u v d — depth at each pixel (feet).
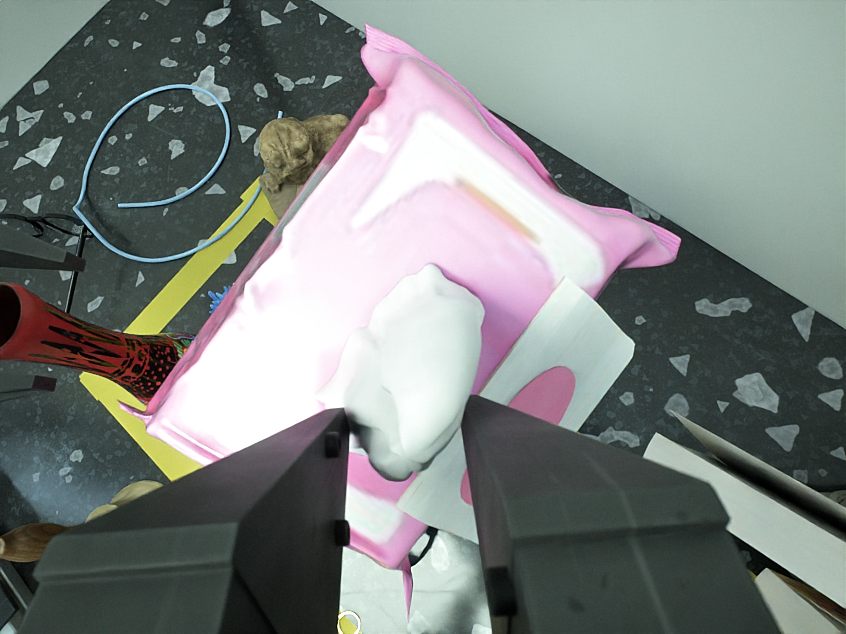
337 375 0.583
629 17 1.133
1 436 1.824
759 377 1.454
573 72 1.390
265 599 0.243
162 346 1.350
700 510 0.203
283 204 1.736
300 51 2.039
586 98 1.436
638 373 1.512
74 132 2.135
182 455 1.688
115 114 2.121
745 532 0.965
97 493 1.706
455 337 0.407
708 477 1.033
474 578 1.447
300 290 0.600
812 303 1.458
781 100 1.040
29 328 0.949
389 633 1.448
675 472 0.227
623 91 1.319
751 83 1.056
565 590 0.192
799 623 0.952
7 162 2.157
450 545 1.480
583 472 0.240
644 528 0.201
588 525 0.203
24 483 1.761
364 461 0.610
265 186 1.765
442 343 0.400
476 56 1.632
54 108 2.190
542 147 1.752
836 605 1.013
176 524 0.226
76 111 2.163
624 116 1.389
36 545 1.216
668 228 1.607
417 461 0.347
